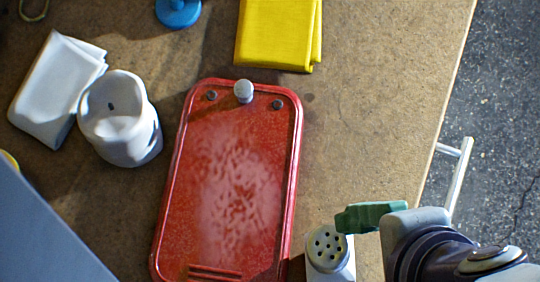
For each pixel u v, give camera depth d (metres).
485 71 2.033
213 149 1.037
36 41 1.095
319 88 1.068
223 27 1.091
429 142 1.048
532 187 1.964
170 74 1.078
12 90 1.080
